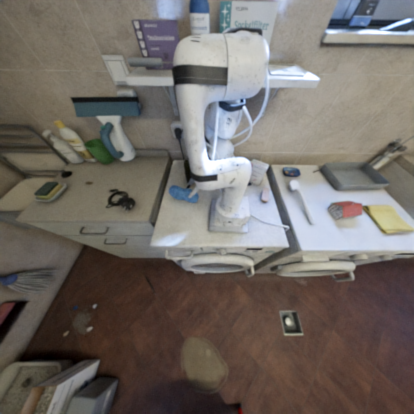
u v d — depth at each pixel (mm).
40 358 925
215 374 891
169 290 1157
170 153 810
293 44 451
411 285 1196
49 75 517
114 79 519
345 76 518
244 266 774
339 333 1012
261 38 203
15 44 452
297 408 818
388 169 866
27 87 548
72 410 687
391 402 834
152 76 376
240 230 540
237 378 882
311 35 435
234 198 419
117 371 895
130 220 562
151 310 1079
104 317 1051
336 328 1028
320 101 587
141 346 962
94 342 972
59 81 532
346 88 549
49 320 1038
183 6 391
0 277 805
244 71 211
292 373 897
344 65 493
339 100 583
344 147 775
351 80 528
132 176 711
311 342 983
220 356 938
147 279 1203
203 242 526
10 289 878
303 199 599
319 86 544
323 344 977
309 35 435
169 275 1223
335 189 681
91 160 758
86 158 747
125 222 574
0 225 835
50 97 576
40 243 1029
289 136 720
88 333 999
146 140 740
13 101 588
